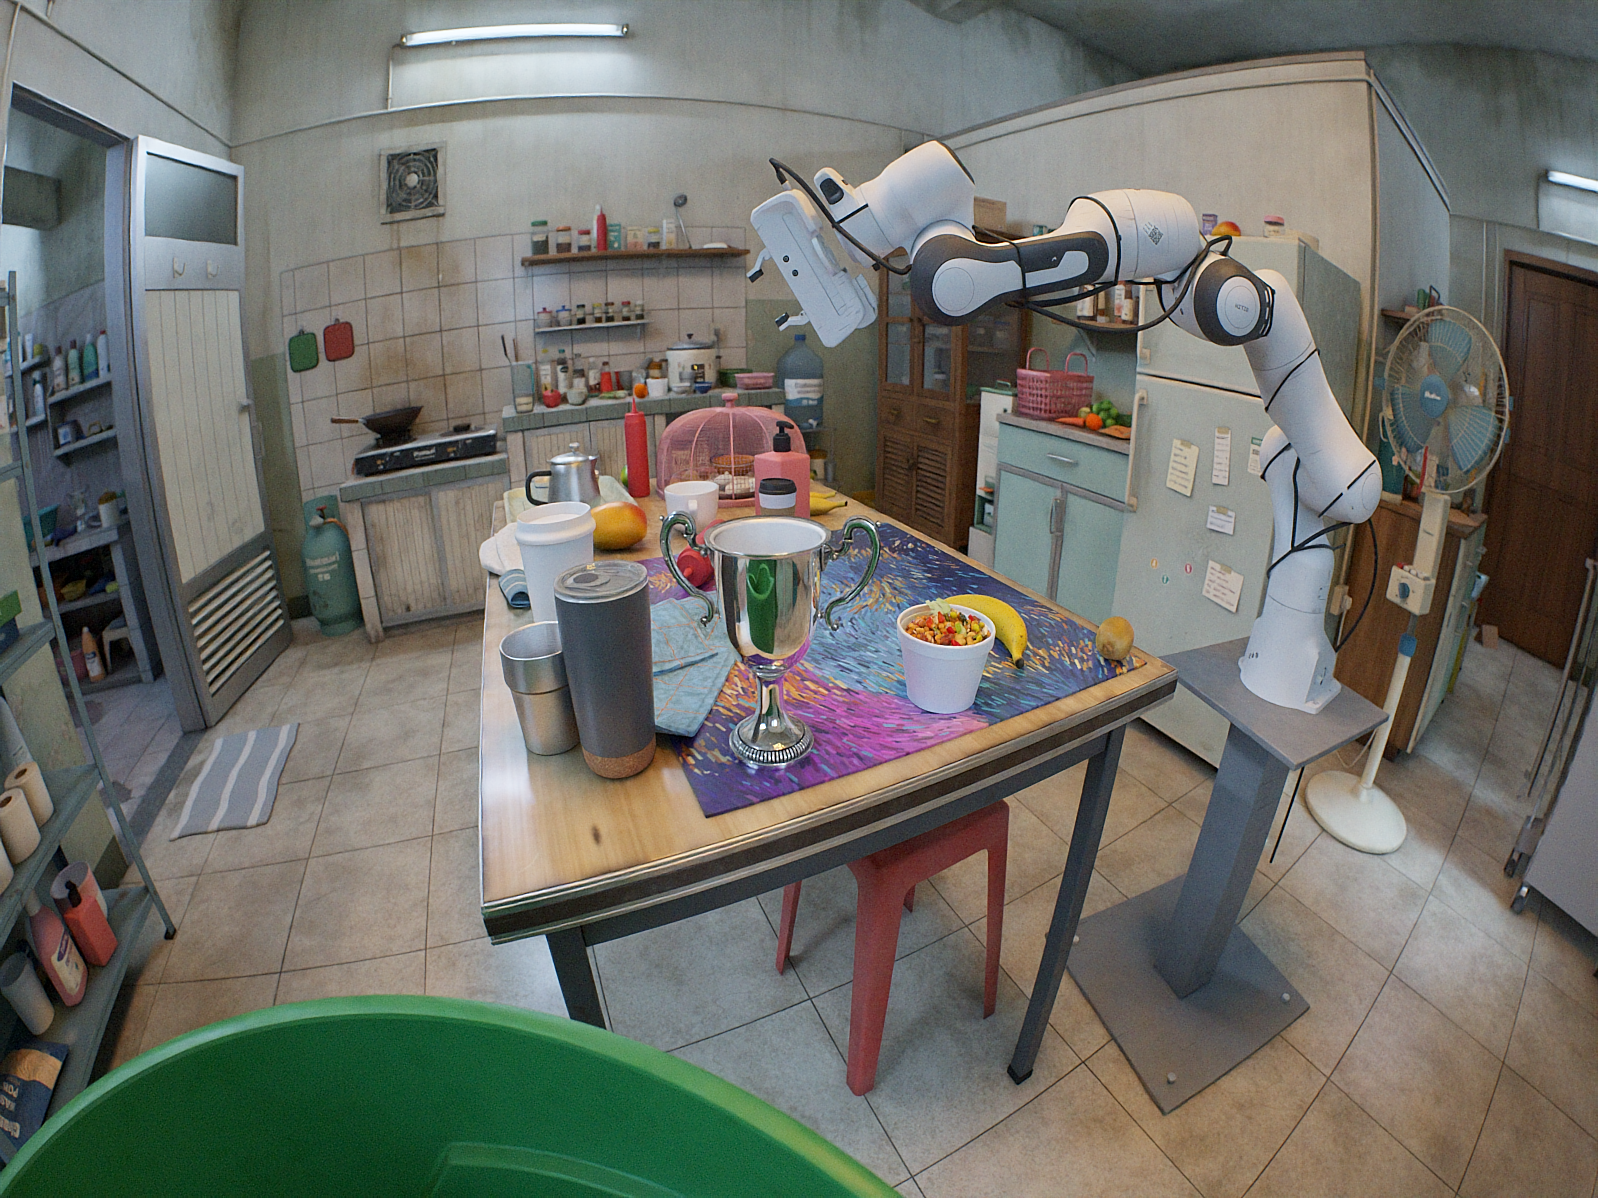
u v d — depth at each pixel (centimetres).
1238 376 147.1
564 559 81.7
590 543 85.3
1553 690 189.1
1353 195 140.5
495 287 291.0
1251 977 109.7
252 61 191.8
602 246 294.5
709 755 59.4
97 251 176.4
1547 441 203.3
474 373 299.1
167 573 168.4
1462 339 99.5
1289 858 140.4
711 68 300.9
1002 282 71.2
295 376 255.6
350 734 197.2
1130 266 72.7
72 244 165.3
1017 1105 96.5
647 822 51.3
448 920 132.0
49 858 64.4
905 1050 109.2
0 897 48.7
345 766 180.6
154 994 89.2
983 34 357.0
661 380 298.4
